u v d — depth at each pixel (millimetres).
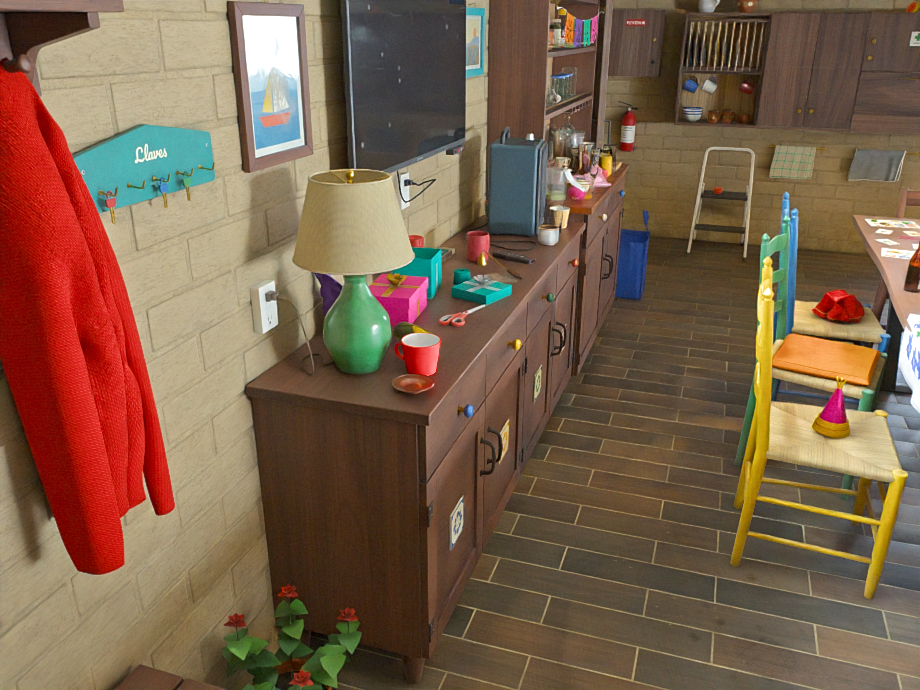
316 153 2075
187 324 1649
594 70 4426
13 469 1270
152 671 1586
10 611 1301
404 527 1912
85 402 1204
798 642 2287
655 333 4583
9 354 1190
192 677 1834
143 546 1607
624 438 3414
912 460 3252
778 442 2475
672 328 4660
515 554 2661
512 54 3339
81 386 1195
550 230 3054
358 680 2147
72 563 1422
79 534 1269
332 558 2027
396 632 2051
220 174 1698
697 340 4483
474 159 3381
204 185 1644
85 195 1219
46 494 1267
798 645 2276
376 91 2192
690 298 5175
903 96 5480
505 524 2821
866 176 5930
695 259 6045
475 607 2418
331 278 2128
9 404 1248
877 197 6034
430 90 2578
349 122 2081
